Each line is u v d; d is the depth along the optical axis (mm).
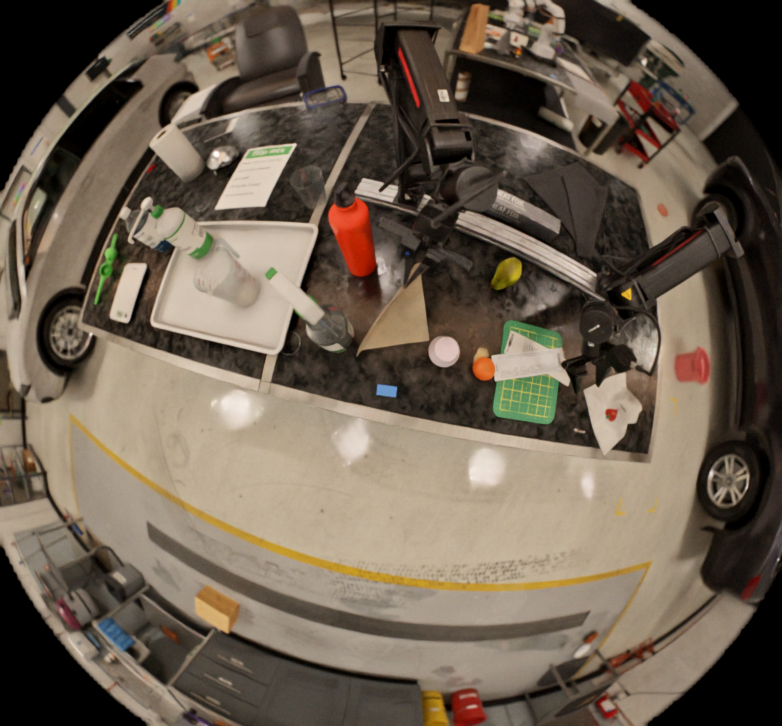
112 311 563
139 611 1014
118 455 1322
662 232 1503
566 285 582
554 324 572
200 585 1235
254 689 704
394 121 300
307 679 962
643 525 1271
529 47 739
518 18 449
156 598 1187
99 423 1343
